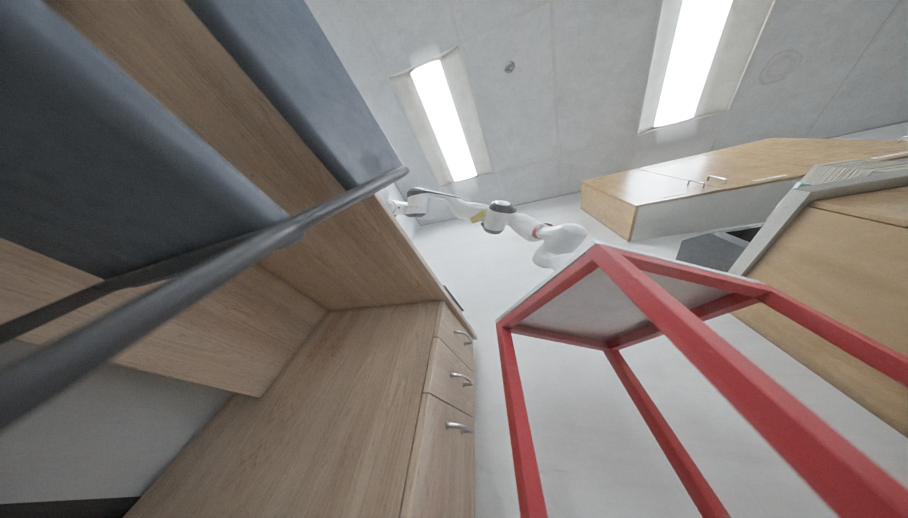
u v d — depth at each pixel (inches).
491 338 39.62
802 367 24.42
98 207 7.86
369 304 33.00
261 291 27.51
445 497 17.12
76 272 16.22
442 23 57.07
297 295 31.81
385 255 24.23
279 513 15.01
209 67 13.08
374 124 16.21
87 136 5.84
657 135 70.62
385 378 21.85
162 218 7.95
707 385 25.43
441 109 71.61
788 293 23.91
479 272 58.92
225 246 7.69
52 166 6.70
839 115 62.62
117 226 8.55
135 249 9.62
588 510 20.25
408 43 60.51
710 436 21.99
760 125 66.12
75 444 17.49
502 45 58.97
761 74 58.13
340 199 10.25
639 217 46.98
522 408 16.54
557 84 63.78
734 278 15.64
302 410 21.44
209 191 6.92
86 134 5.80
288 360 28.19
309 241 23.77
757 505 18.03
